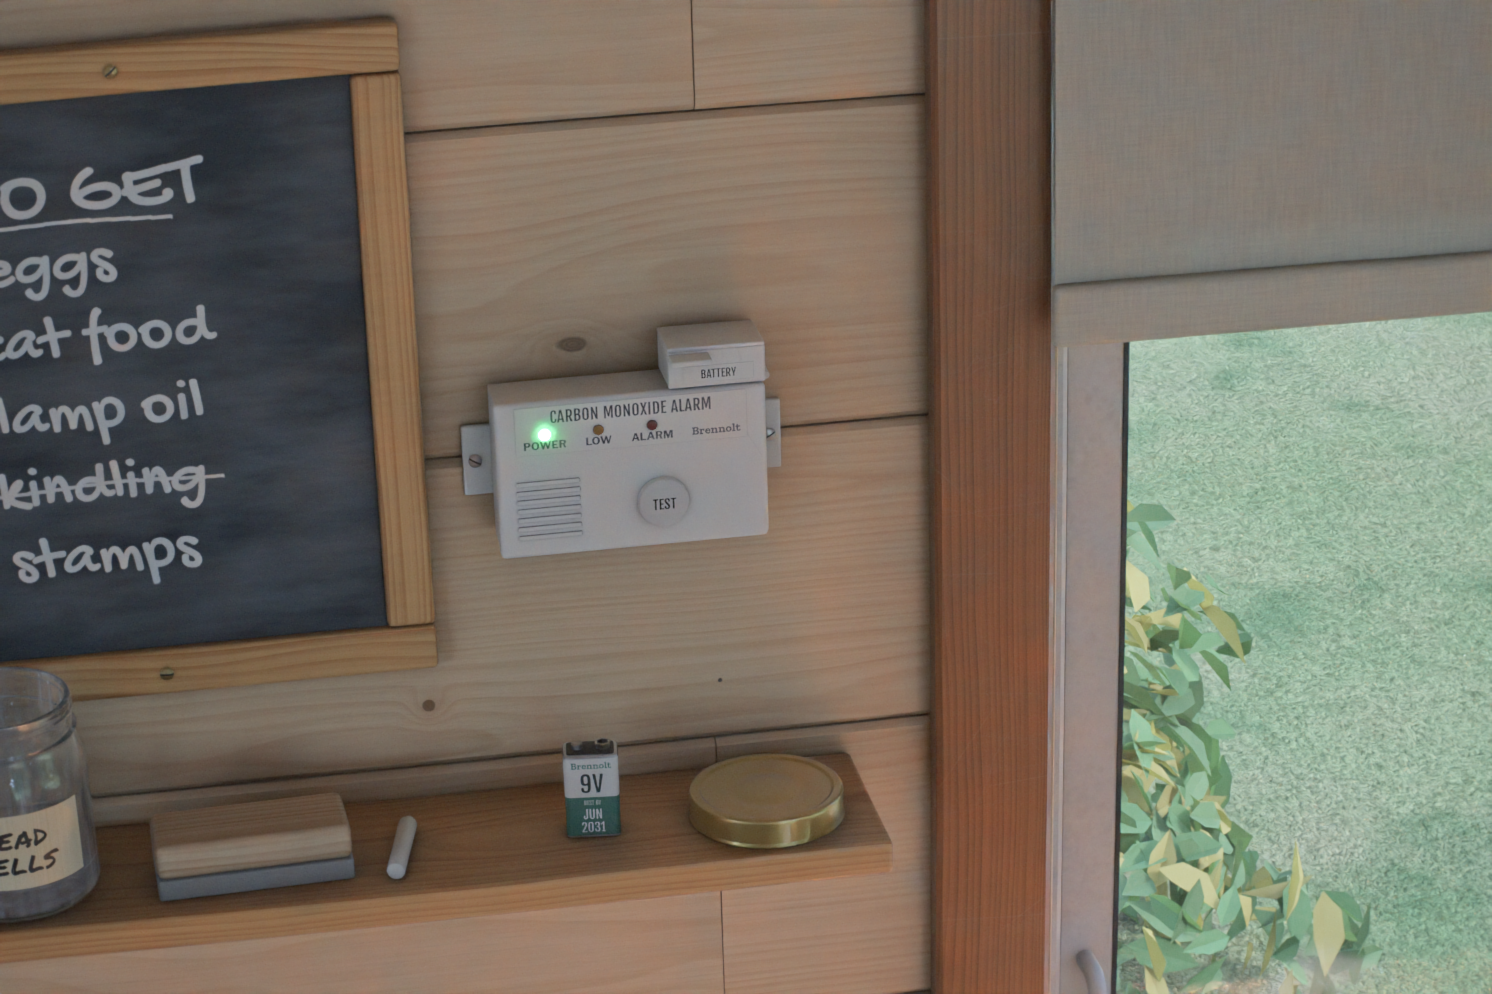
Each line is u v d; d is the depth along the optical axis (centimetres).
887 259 165.6
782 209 163.8
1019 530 170.2
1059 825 189.0
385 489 164.0
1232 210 164.1
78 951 160.3
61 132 155.3
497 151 160.2
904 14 161.1
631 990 178.4
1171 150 162.4
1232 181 163.6
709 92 160.9
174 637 165.6
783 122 162.1
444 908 162.7
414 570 165.8
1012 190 163.4
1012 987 180.2
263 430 162.4
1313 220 165.1
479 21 157.7
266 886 162.7
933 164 162.5
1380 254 166.4
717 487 164.4
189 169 157.0
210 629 165.8
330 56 155.6
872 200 164.4
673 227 163.1
